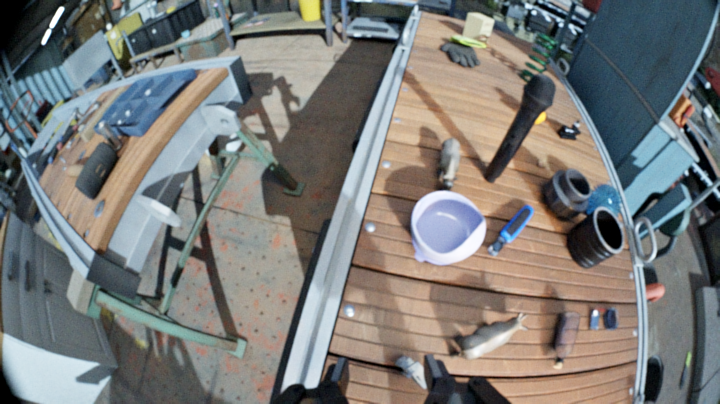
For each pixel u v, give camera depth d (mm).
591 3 661
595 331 321
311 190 1188
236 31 1957
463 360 318
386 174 486
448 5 1625
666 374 549
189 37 1901
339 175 1238
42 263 405
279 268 988
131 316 438
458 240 404
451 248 397
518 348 323
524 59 871
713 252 817
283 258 1011
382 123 562
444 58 773
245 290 930
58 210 270
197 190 1173
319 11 1905
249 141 903
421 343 333
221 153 1028
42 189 290
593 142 604
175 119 373
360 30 1984
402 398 290
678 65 250
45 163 668
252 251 1019
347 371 162
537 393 280
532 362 308
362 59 1886
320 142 1353
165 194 390
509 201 465
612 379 261
